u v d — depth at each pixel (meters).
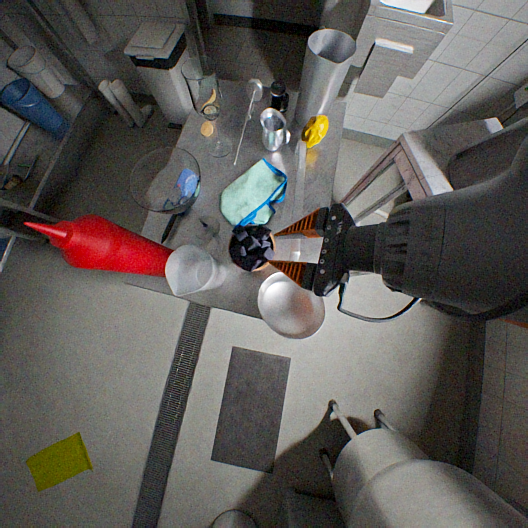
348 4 0.737
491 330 1.058
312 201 0.394
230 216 0.370
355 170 1.393
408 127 1.221
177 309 1.209
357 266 0.170
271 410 1.092
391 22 0.600
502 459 0.843
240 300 0.357
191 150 0.419
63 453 1.039
